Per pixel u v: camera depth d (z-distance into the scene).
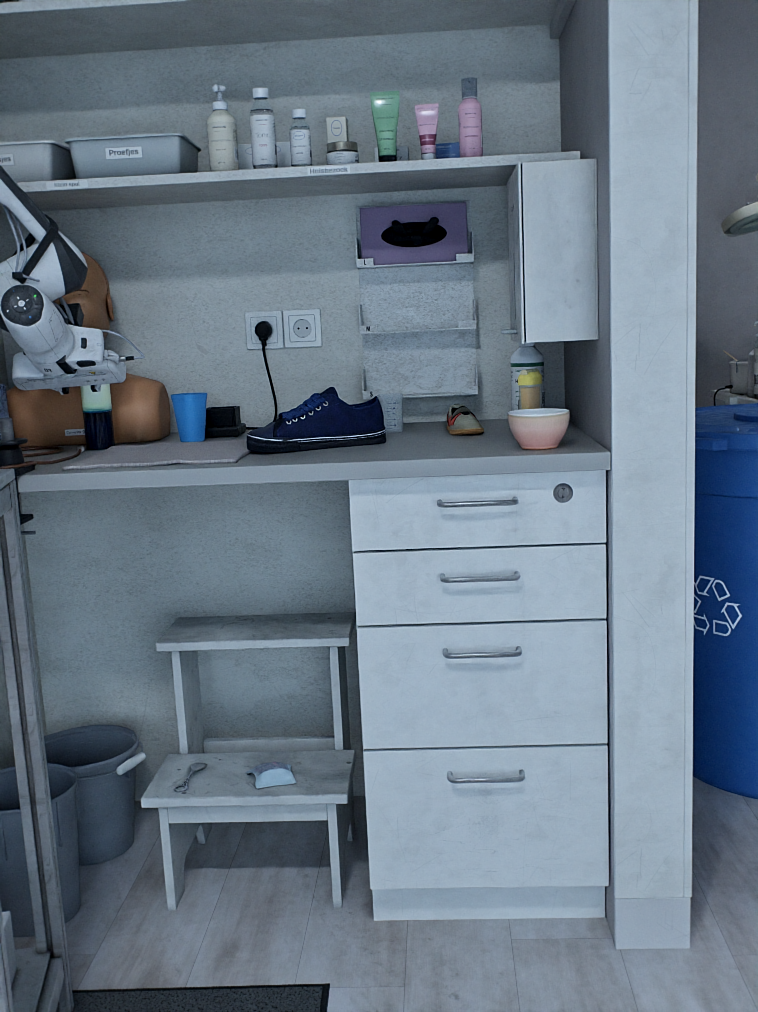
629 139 1.613
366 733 1.857
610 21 1.584
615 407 1.689
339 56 2.210
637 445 1.698
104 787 2.214
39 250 1.738
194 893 2.115
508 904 1.969
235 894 2.104
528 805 1.867
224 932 1.974
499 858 1.888
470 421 2.028
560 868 1.886
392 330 2.302
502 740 1.847
